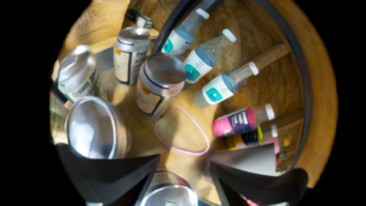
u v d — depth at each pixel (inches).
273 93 12.31
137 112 6.02
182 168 6.46
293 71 7.09
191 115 9.61
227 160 6.15
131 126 5.31
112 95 4.85
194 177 6.66
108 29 3.45
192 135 8.66
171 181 2.01
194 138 8.67
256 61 9.10
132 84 5.82
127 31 2.60
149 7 9.64
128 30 2.66
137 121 5.78
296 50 3.00
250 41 9.71
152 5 9.47
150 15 12.77
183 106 9.37
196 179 6.66
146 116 6.43
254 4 3.12
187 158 7.22
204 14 4.25
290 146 12.77
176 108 8.70
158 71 3.18
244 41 10.32
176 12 7.18
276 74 10.08
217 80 7.79
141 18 7.52
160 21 13.71
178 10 6.86
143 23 8.27
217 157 7.31
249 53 11.20
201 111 10.90
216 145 10.32
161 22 13.87
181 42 6.48
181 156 6.96
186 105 9.70
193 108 10.21
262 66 8.95
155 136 6.30
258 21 6.20
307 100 4.39
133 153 4.59
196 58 6.23
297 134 9.65
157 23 14.33
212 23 10.68
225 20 9.23
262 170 3.20
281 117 12.89
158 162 2.23
